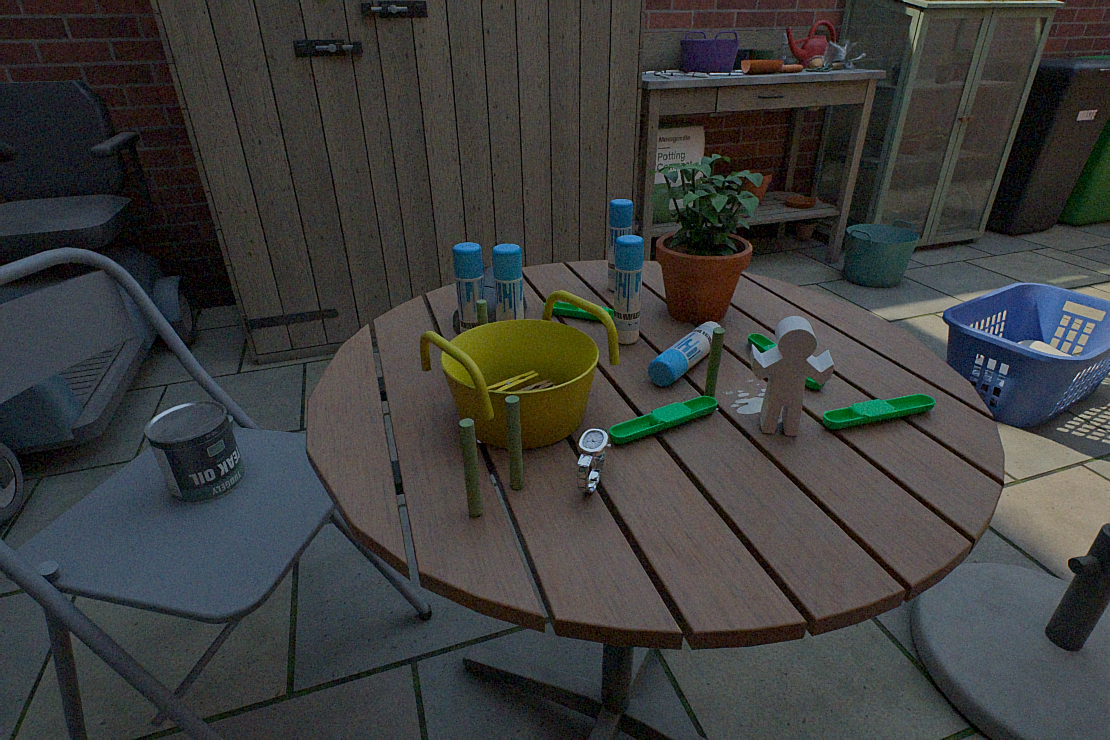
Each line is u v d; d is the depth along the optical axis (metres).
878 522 0.473
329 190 2.036
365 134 1.995
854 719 1.061
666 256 0.758
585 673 1.144
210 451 0.874
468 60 1.994
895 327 0.777
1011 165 3.330
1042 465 1.660
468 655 1.142
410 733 1.050
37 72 2.168
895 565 0.435
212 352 2.323
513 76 2.060
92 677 1.151
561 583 0.426
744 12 2.879
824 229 3.353
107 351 1.960
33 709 1.098
